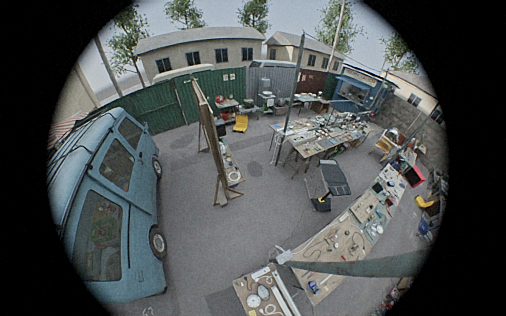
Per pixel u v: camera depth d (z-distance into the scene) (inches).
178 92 129.93
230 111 183.11
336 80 211.70
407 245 57.73
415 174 91.76
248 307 34.33
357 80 155.51
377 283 47.25
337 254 46.21
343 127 119.69
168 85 119.68
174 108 143.29
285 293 35.70
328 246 49.36
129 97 104.01
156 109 130.73
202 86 137.74
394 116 159.19
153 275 43.01
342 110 210.63
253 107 164.55
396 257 6.22
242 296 37.36
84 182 27.64
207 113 41.51
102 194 35.26
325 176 77.68
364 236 49.61
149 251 50.24
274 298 36.51
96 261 37.31
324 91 224.61
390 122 171.42
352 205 62.40
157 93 119.20
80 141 33.83
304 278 41.24
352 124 124.95
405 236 63.34
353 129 116.73
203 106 38.95
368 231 50.44
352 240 49.43
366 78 138.90
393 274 5.66
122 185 77.61
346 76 170.46
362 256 43.14
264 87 167.29
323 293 35.71
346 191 69.56
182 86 126.59
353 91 207.93
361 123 133.08
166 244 71.03
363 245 46.64
